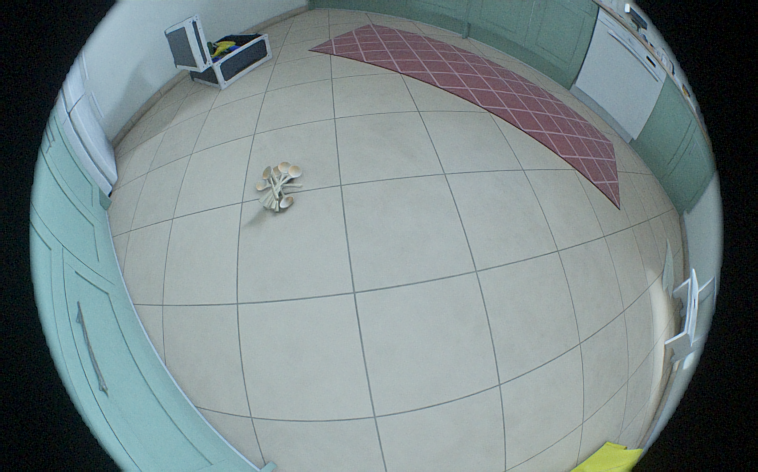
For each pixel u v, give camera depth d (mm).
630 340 510
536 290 629
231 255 669
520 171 813
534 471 359
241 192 762
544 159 850
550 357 539
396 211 732
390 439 469
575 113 1050
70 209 288
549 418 450
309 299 624
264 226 709
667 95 369
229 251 674
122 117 929
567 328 572
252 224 712
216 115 964
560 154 866
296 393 517
